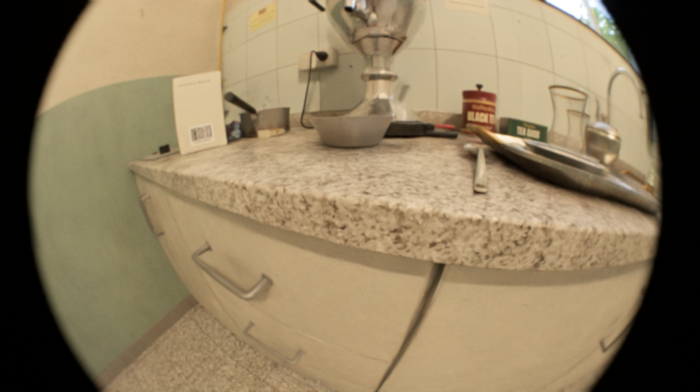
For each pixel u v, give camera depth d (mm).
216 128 345
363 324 154
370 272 123
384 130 214
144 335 409
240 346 625
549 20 184
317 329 197
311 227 104
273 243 155
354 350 189
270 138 388
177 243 366
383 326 144
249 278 212
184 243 319
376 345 165
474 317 104
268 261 171
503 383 126
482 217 67
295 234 138
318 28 532
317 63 552
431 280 128
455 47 407
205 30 620
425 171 124
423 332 129
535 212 62
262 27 597
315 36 549
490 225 65
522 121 322
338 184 105
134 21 224
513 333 94
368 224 89
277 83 679
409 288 116
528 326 85
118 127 381
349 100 604
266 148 250
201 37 620
